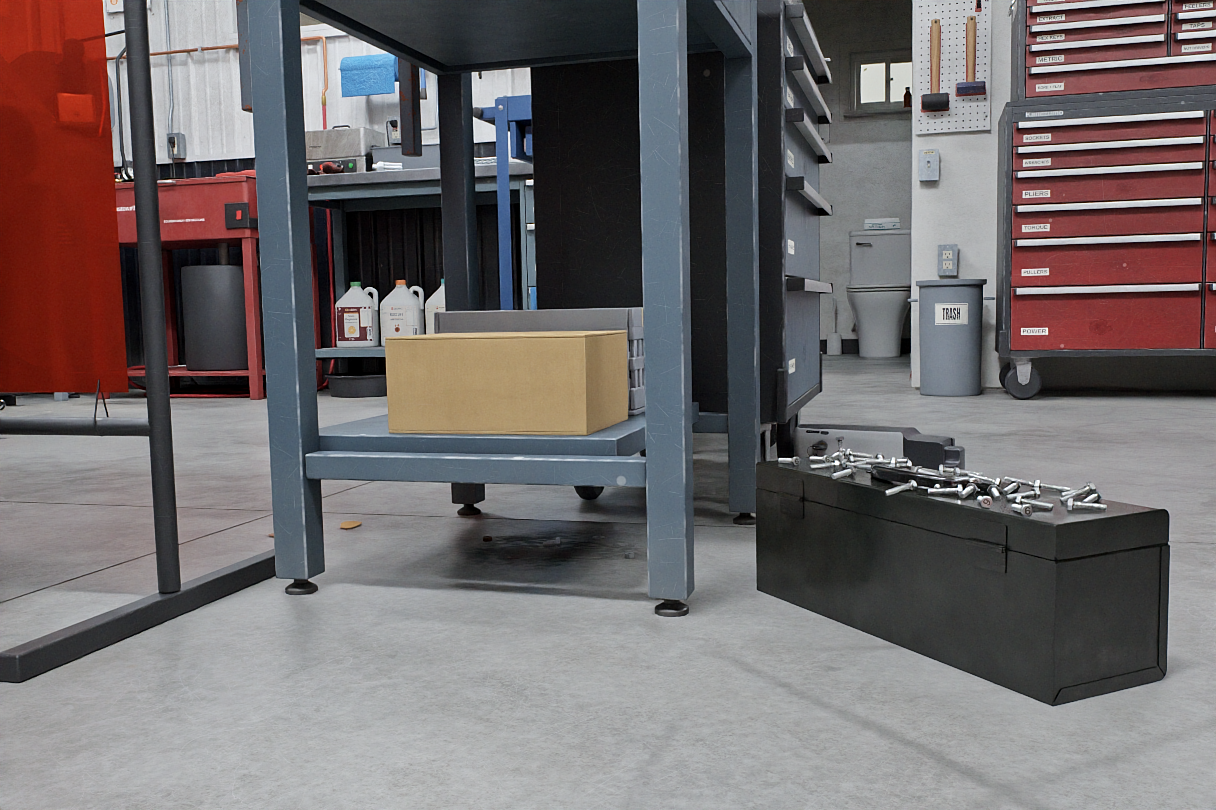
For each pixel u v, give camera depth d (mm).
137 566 1543
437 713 954
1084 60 3633
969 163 4187
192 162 5253
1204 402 3578
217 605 1326
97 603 1347
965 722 908
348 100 4999
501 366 1333
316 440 1375
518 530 1738
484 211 4869
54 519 1921
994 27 4118
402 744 887
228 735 914
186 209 4534
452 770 835
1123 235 3730
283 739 903
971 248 4214
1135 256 3615
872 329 6886
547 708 960
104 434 1281
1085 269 3660
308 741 897
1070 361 4155
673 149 1181
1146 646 985
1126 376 4106
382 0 1390
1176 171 3558
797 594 1265
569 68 1866
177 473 2454
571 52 1693
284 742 896
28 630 1236
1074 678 948
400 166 4408
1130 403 3597
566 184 1887
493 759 853
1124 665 974
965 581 1022
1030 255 3703
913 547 1084
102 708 984
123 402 4564
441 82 1809
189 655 1132
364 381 4538
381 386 4572
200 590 1317
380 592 1371
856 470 1245
